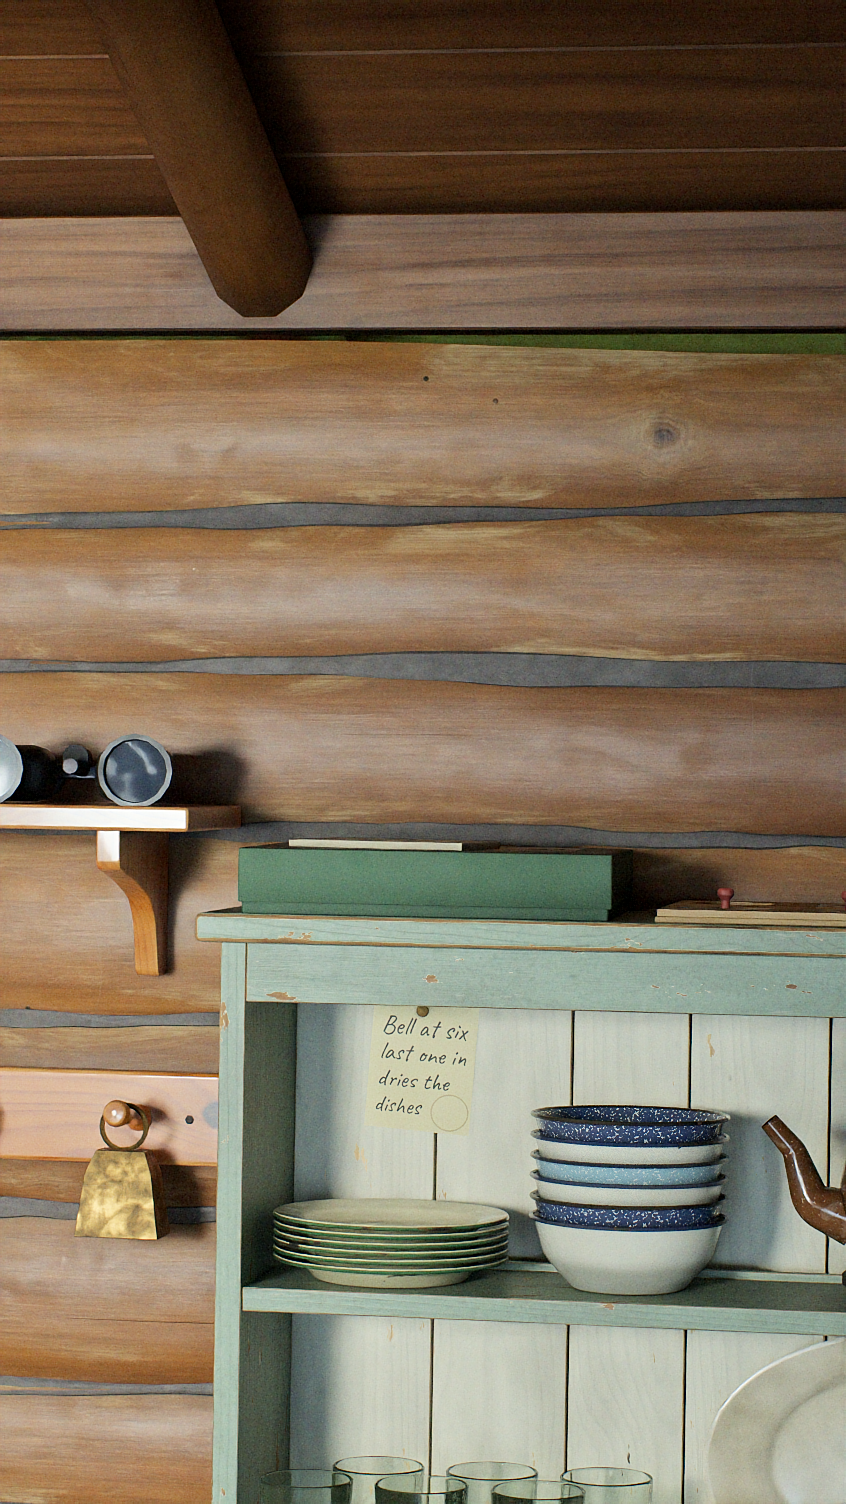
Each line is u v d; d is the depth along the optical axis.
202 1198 2.945
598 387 2.886
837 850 2.863
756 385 2.866
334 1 2.696
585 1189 2.678
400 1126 2.882
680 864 2.879
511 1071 2.868
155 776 2.785
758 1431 2.817
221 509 2.944
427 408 2.907
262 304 2.987
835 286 2.931
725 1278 2.793
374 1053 2.886
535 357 2.903
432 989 2.684
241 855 2.688
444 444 2.905
